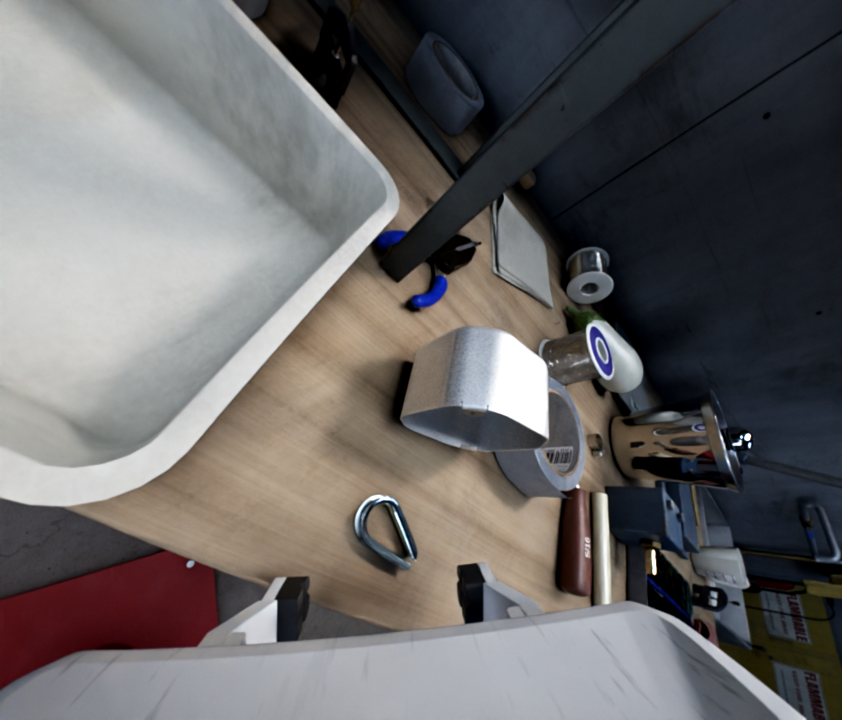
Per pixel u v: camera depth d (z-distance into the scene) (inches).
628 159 18.12
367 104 11.70
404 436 8.58
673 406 16.70
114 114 5.78
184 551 4.93
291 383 6.91
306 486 6.51
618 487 15.85
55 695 2.42
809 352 22.52
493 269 14.57
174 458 3.11
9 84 4.75
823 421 26.67
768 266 19.40
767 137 14.94
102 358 4.81
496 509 10.24
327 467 6.92
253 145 6.87
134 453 2.91
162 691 2.58
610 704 2.54
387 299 9.57
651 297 24.33
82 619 22.66
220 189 6.88
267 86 5.87
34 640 20.67
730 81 14.00
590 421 17.47
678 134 16.34
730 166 16.46
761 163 15.81
